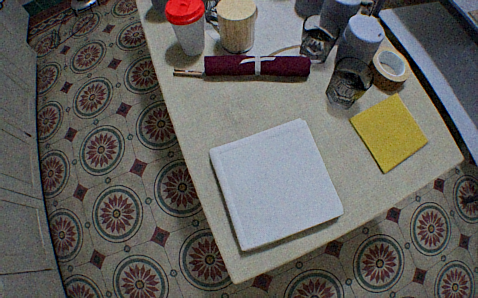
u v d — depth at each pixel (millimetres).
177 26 544
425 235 1290
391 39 1729
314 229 524
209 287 1234
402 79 581
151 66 1645
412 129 584
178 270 1260
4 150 1041
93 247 1288
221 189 550
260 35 679
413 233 1297
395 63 627
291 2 725
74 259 1262
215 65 596
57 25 1839
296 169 523
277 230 487
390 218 1328
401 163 565
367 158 570
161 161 1441
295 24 694
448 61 1405
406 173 558
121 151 1461
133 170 1425
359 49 541
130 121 1520
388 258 1260
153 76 1619
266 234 484
